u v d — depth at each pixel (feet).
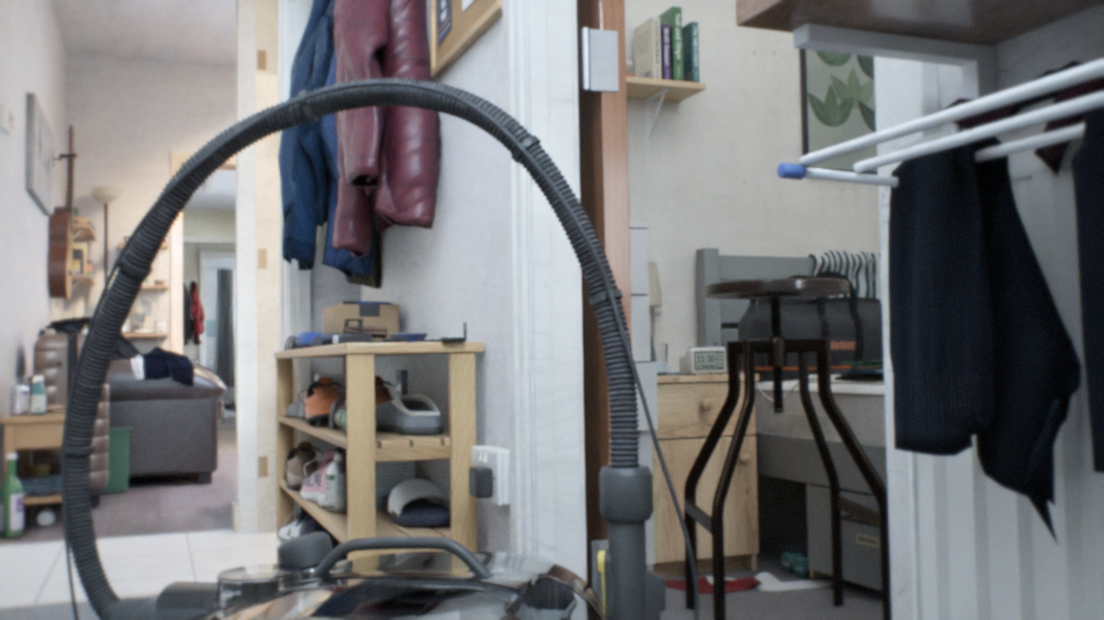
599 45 5.503
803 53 11.471
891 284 1.971
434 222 7.098
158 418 16.998
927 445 1.870
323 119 7.937
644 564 3.453
